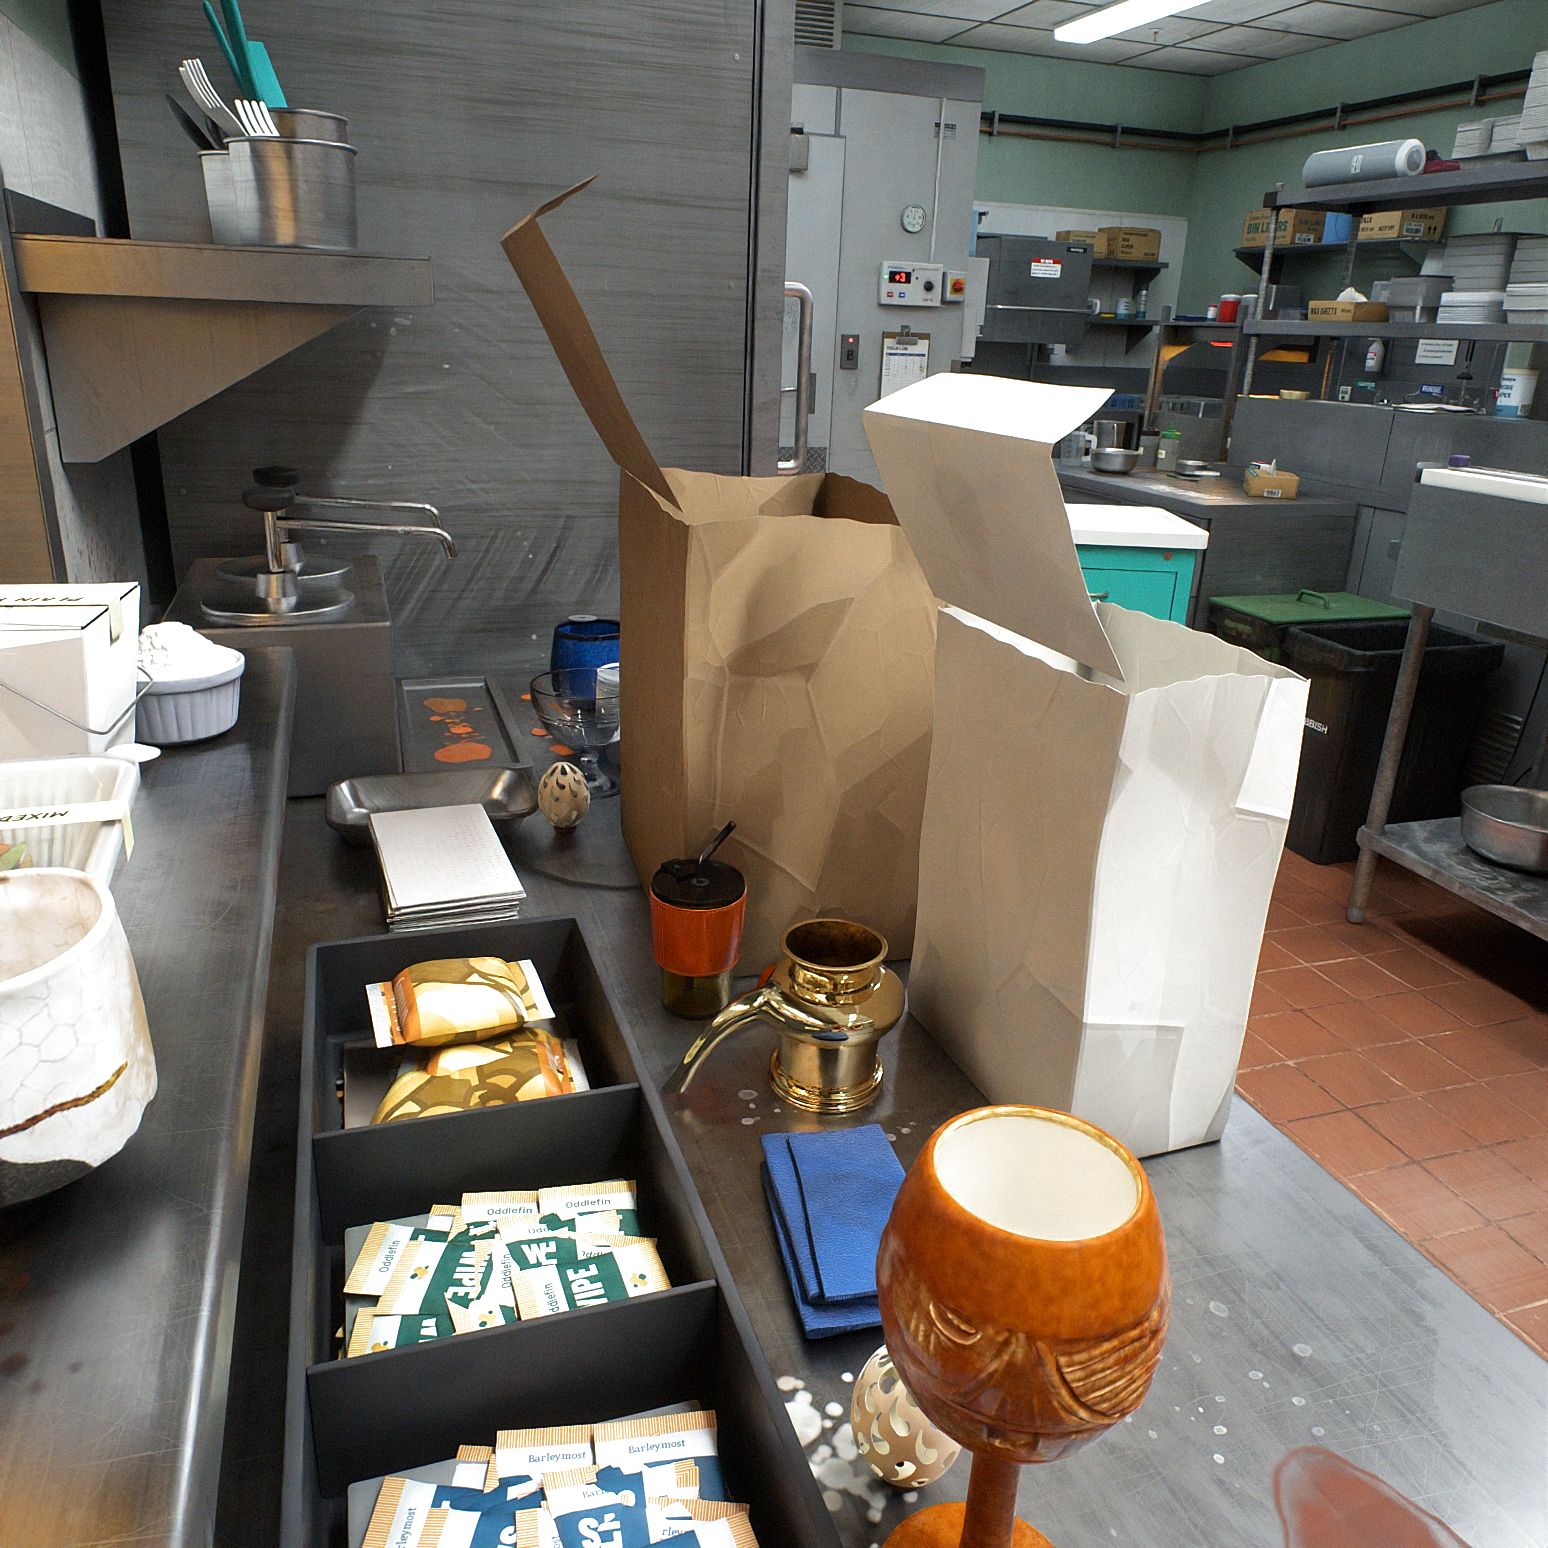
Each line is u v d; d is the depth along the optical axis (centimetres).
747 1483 45.4
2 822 50.2
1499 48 608.5
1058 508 51.0
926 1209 34.6
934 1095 71.1
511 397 142.5
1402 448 352.1
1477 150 329.2
